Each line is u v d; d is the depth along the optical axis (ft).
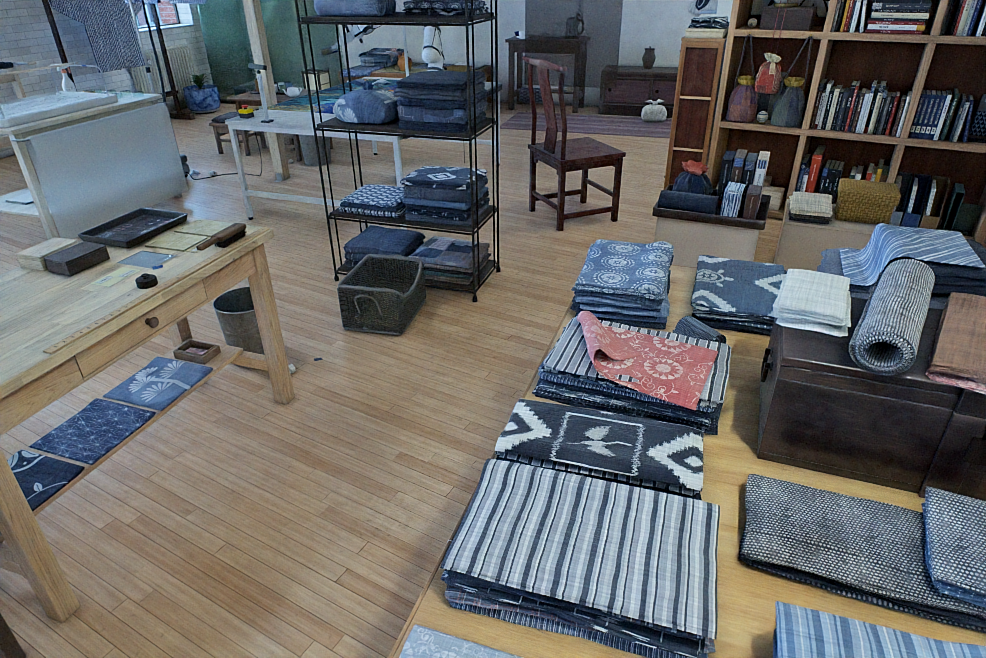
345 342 10.291
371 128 10.561
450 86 9.847
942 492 3.287
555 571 2.954
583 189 15.726
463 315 11.008
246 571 6.444
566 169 13.701
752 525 3.315
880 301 3.607
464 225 10.983
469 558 3.034
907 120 12.667
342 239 14.117
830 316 3.694
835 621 2.626
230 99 21.114
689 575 2.925
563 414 4.097
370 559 6.547
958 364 3.295
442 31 26.844
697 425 4.145
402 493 7.352
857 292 4.791
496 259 13.038
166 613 6.041
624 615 2.780
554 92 25.695
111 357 6.066
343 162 19.543
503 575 2.954
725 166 11.306
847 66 13.833
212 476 7.648
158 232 7.682
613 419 4.049
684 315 5.487
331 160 19.763
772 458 3.872
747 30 13.380
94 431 7.247
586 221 14.831
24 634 5.875
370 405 8.819
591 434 3.926
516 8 25.452
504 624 2.967
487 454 7.907
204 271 6.859
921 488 3.594
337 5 9.906
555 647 2.864
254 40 16.263
